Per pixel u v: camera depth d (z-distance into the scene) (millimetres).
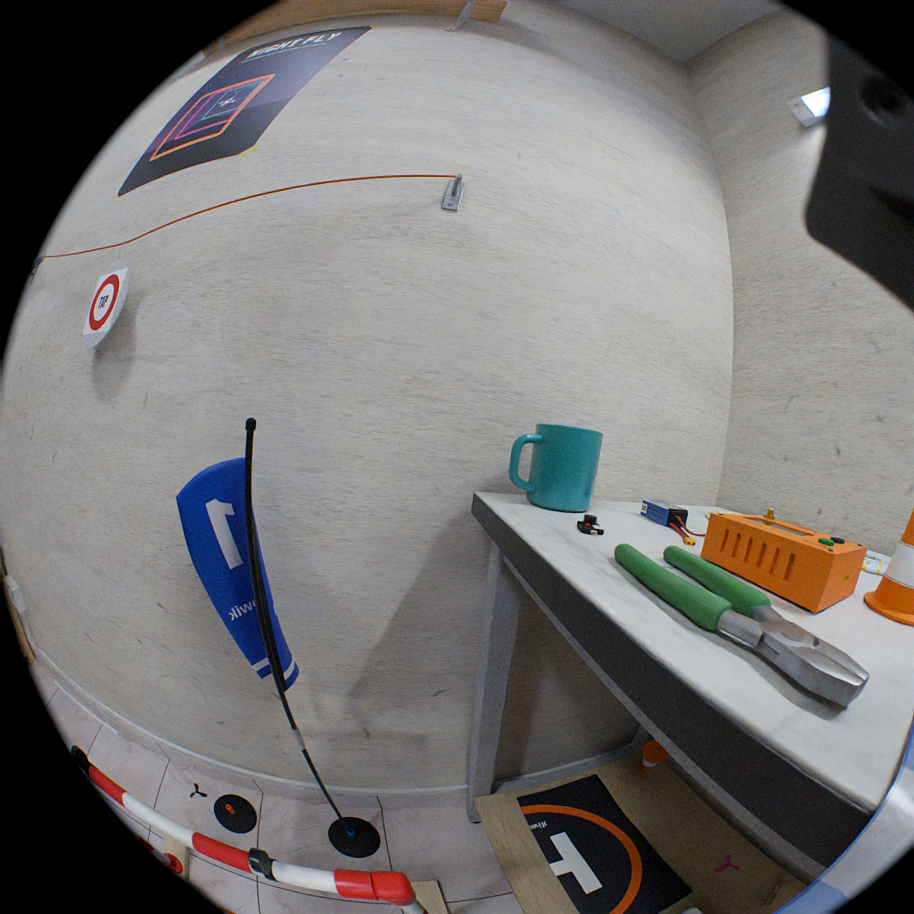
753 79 254
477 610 455
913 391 234
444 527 422
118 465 213
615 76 382
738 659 98
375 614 401
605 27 314
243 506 264
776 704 68
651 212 468
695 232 512
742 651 104
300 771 364
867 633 98
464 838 396
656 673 102
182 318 238
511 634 390
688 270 514
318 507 358
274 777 337
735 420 579
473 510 399
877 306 269
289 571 350
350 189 296
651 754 491
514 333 417
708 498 602
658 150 456
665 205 478
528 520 296
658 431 527
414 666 431
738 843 237
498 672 392
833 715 54
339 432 357
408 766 450
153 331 216
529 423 444
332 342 336
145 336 210
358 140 273
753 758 55
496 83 312
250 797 277
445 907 184
